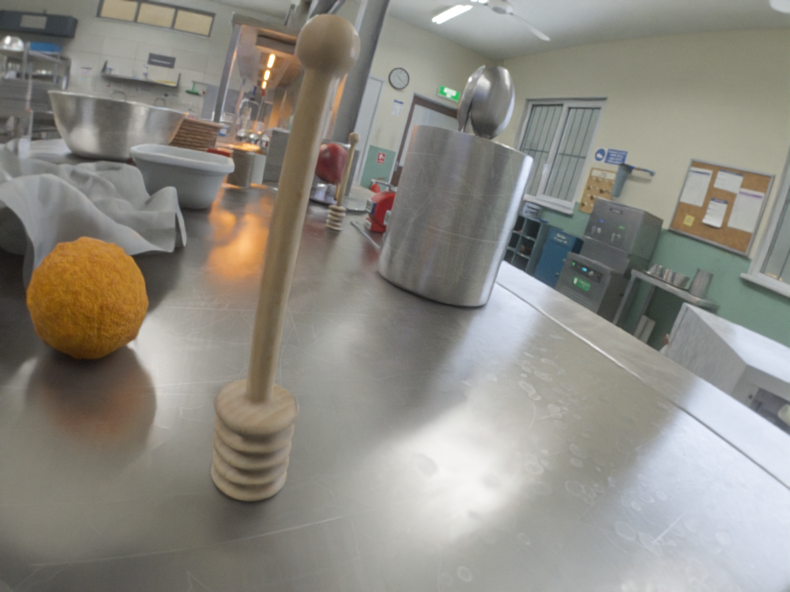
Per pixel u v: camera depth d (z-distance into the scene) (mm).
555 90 4227
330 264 308
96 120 459
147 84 5365
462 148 256
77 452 82
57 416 89
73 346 105
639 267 2945
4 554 50
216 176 349
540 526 105
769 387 501
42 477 71
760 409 514
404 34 4862
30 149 474
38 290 98
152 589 60
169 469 90
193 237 278
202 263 234
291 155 71
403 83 5107
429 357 199
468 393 174
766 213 2142
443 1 3137
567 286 3246
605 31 3324
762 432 209
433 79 5248
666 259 2878
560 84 4154
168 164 318
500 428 153
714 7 2146
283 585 71
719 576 91
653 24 2809
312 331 190
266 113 3187
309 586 73
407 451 126
